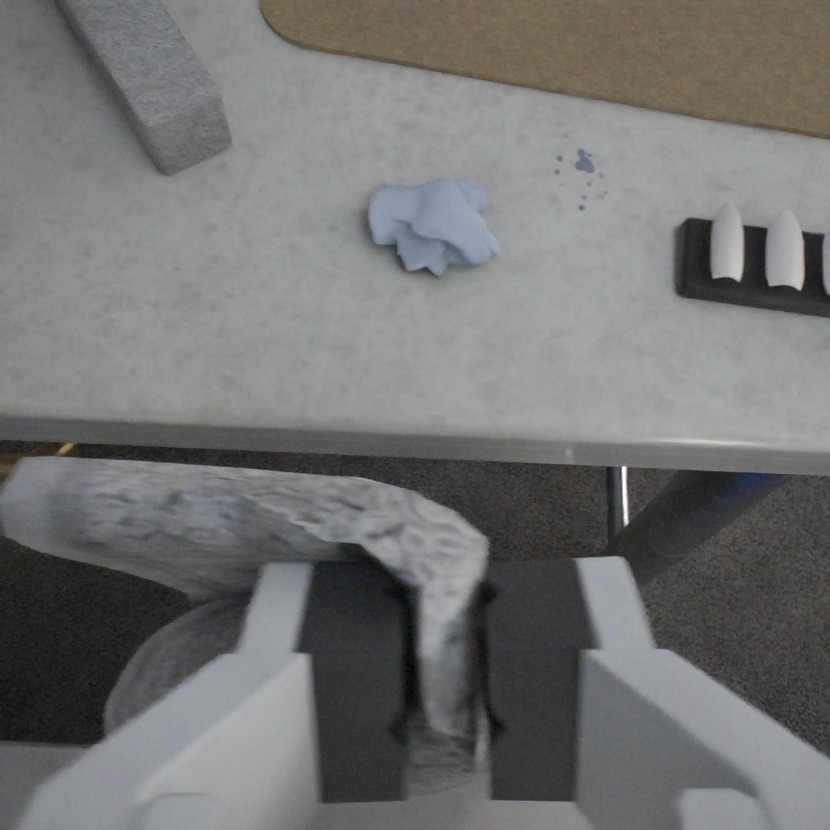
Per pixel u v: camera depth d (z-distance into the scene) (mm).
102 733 941
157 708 75
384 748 87
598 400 270
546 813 291
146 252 284
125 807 65
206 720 74
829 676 985
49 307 276
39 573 998
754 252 283
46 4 318
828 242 276
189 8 319
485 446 276
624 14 321
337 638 84
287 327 276
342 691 84
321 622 86
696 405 271
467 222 273
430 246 275
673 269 288
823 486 1063
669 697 75
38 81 306
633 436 268
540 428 268
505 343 276
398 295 281
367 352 274
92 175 293
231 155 298
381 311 279
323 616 87
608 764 82
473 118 306
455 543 90
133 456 1049
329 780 88
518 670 83
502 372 273
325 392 269
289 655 82
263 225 289
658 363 275
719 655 989
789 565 1028
